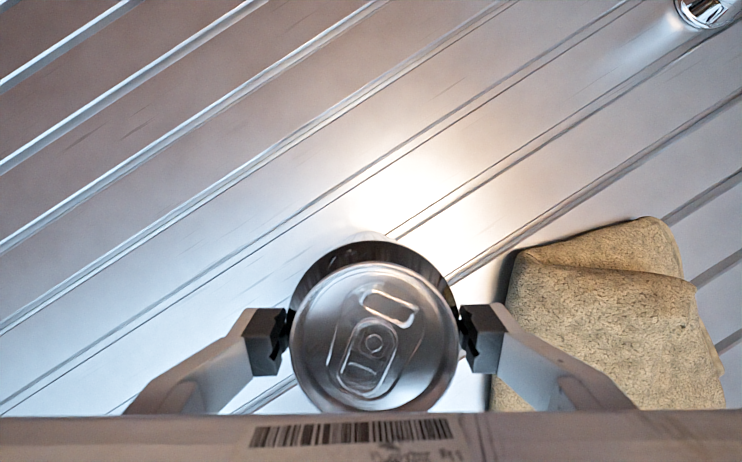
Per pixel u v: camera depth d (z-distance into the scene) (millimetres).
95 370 237
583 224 234
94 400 237
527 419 50
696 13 226
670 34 233
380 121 234
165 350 237
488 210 234
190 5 234
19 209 236
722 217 234
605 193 234
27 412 237
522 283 203
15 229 236
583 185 234
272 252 236
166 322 236
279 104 235
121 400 237
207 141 235
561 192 234
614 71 233
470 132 234
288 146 247
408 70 246
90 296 236
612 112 233
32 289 237
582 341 178
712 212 234
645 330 163
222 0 234
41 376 238
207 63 235
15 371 237
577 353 181
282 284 236
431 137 235
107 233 236
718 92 233
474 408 236
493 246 247
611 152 234
